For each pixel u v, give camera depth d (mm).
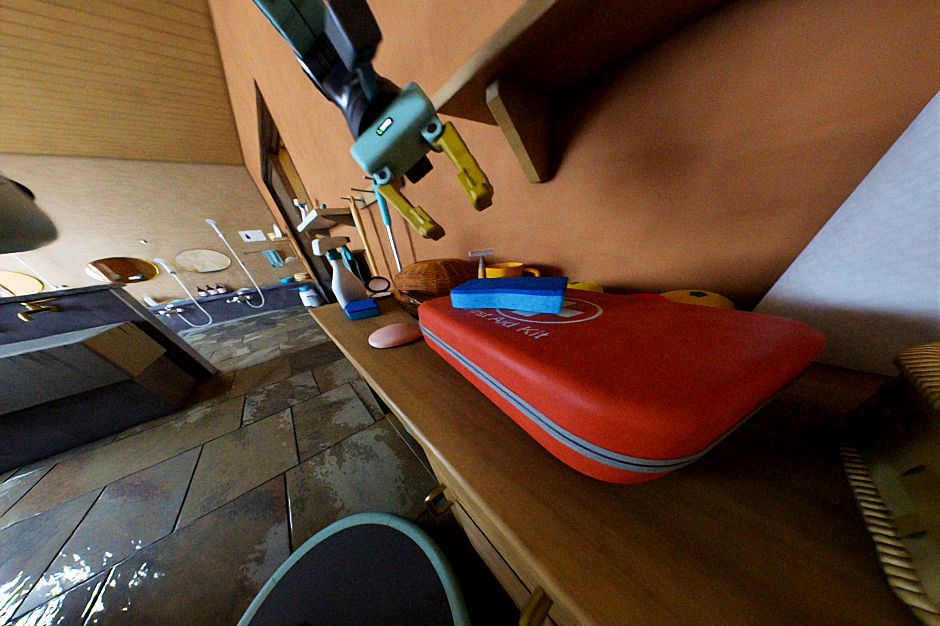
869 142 178
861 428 112
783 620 71
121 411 1093
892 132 171
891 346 148
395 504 647
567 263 405
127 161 2317
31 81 1331
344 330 391
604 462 94
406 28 412
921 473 83
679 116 238
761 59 193
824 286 164
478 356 154
